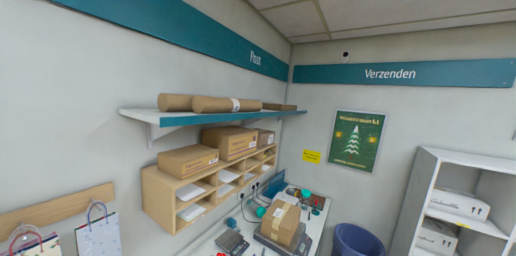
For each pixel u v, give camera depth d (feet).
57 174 1.852
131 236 2.647
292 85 6.757
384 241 5.670
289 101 6.900
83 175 2.037
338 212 6.361
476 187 4.355
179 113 2.221
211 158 2.790
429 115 4.744
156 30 2.379
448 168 4.631
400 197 5.304
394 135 5.210
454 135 4.529
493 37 4.008
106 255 2.170
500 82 3.988
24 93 1.580
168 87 2.735
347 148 5.933
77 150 1.954
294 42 6.355
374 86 5.339
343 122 5.908
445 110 4.566
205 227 4.121
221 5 3.356
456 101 4.440
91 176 2.103
